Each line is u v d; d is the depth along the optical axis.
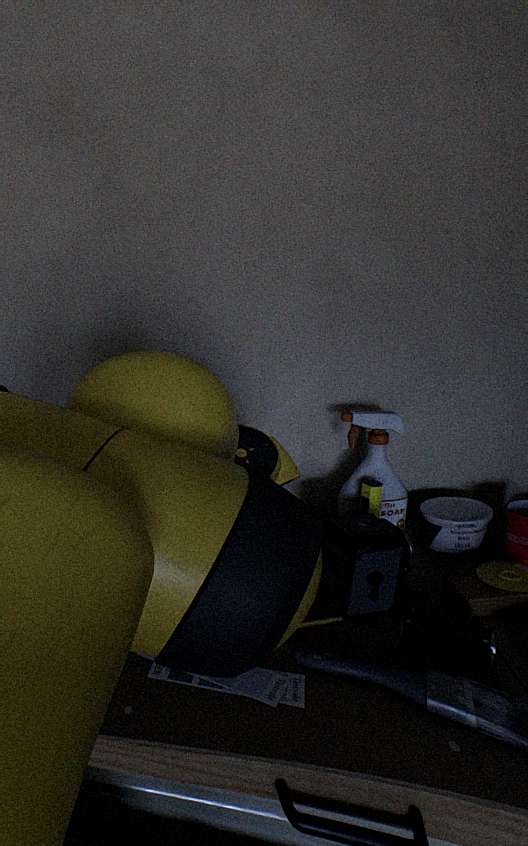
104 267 1.160
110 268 1.158
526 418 0.957
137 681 0.517
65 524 0.160
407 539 0.684
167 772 0.428
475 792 0.400
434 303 1.054
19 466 0.180
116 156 1.226
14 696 0.112
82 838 0.793
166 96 1.252
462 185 1.115
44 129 1.264
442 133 1.152
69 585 0.142
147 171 1.208
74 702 0.119
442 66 1.193
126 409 0.319
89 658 0.129
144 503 0.225
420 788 0.402
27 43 1.330
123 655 0.140
